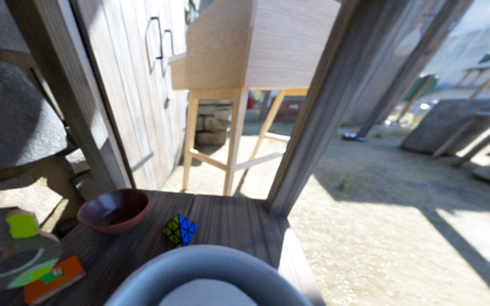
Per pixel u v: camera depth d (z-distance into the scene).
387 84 2.813
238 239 0.371
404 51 1.620
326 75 0.242
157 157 1.045
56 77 0.309
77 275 0.288
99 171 0.451
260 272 0.232
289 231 0.389
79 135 0.385
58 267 0.299
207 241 0.367
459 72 4.172
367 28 0.205
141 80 0.755
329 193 1.093
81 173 0.552
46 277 0.267
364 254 0.683
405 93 2.862
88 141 0.392
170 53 1.060
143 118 0.818
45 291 0.263
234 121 0.563
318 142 0.303
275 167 1.481
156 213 0.457
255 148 1.312
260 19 0.389
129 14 0.620
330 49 0.239
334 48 0.230
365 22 0.203
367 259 0.663
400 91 2.857
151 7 0.768
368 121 2.073
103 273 0.306
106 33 0.521
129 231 0.373
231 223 0.416
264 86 0.513
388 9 0.193
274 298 0.220
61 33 0.287
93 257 0.337
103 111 0.576
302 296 0.198
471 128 1.466
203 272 0.274
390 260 0.658
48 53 0.285
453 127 1.516
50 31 0.270
